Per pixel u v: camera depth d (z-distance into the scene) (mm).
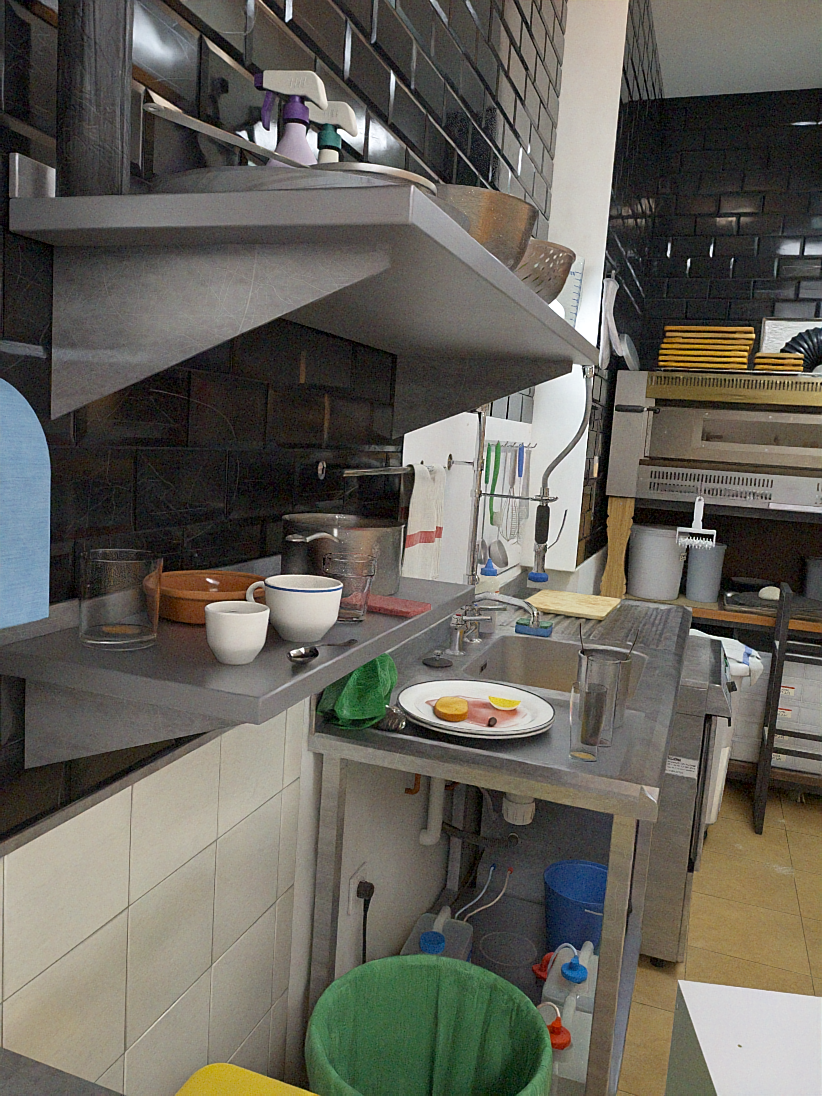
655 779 1414
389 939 2116
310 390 1405
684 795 2289
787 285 4094
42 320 841
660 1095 1913
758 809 3273
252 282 771
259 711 722
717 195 4163
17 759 873
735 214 4145
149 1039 1157
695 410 3354
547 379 1641
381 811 1956
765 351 4106
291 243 755
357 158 1479
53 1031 970
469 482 2345
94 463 934
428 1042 1435
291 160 836
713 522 4262
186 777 1173
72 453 903
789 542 4152
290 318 1273
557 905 2145
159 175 986
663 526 3831
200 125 762
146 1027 1147
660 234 4266
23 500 626
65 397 855
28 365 831
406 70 1631
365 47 1455
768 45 3597
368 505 1692
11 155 778
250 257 770
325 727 1541
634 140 3308
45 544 651
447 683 1795
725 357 3444
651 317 4320
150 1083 1171
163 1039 1190
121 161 793
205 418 1123
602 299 2911
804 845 3214
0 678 846
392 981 1414
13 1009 906
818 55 3655
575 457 3001
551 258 1291
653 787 1358
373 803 1899
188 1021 1249
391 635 1008
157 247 802
